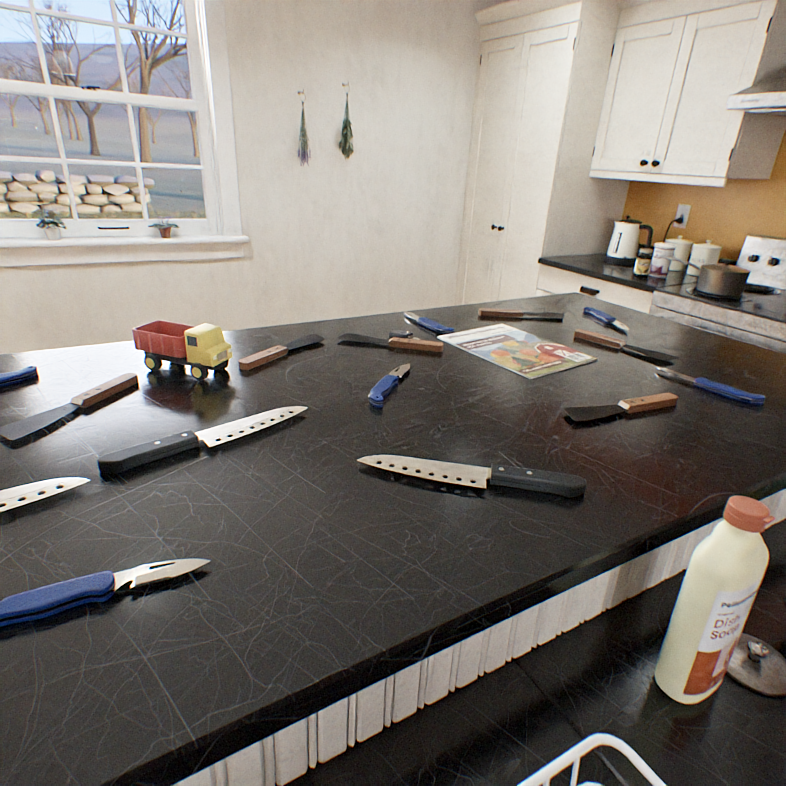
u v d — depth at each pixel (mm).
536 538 594
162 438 717
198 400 866
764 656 602
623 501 668
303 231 3102
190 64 2620
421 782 485
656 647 631
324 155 3006
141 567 514
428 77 3146
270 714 404
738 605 518
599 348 1209
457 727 531
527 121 3012
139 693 409
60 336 2685
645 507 659
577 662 606
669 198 3015
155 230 2762
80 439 739
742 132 2361
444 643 486
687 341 1289
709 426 874
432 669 528
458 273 3756
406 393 932
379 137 3127
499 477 679
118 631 458
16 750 371
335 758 499
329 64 2849
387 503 638
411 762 500
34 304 2583
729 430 864
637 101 2725
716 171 2447
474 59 3249
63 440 734
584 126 2880
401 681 508
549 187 2937
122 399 856
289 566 535
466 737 523
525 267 3204
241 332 1186
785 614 691
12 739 377
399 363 1062
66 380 910
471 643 546
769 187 2596
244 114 2733
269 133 2823
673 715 557
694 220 2917
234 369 991
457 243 3675
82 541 556
